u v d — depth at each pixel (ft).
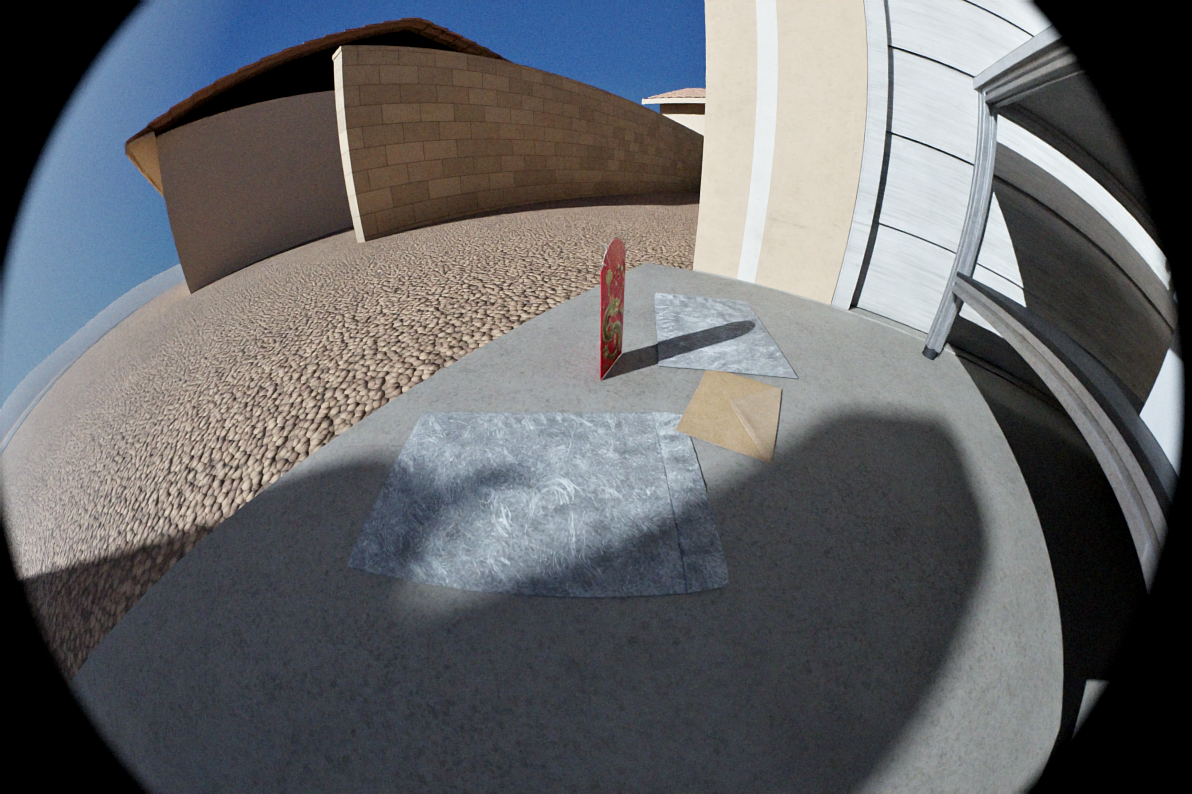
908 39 0.857
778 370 1.679
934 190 1.577
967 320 1.888
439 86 7.235
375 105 6.089
